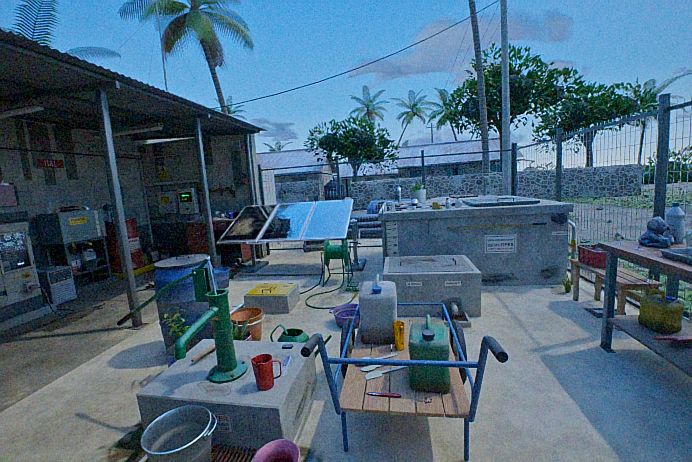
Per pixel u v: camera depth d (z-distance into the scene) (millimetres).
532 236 3522
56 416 1868
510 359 2183
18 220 4190
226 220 5565
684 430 1433
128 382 2210
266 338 2775
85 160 5214
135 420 1814
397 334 1825
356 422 1708
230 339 1723
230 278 4784
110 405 1960
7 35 1957
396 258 3567
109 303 3985
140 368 2391
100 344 2834
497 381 1958
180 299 2381
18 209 4195
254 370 1579
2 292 3275
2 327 3226
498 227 3574
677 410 1562
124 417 1844
